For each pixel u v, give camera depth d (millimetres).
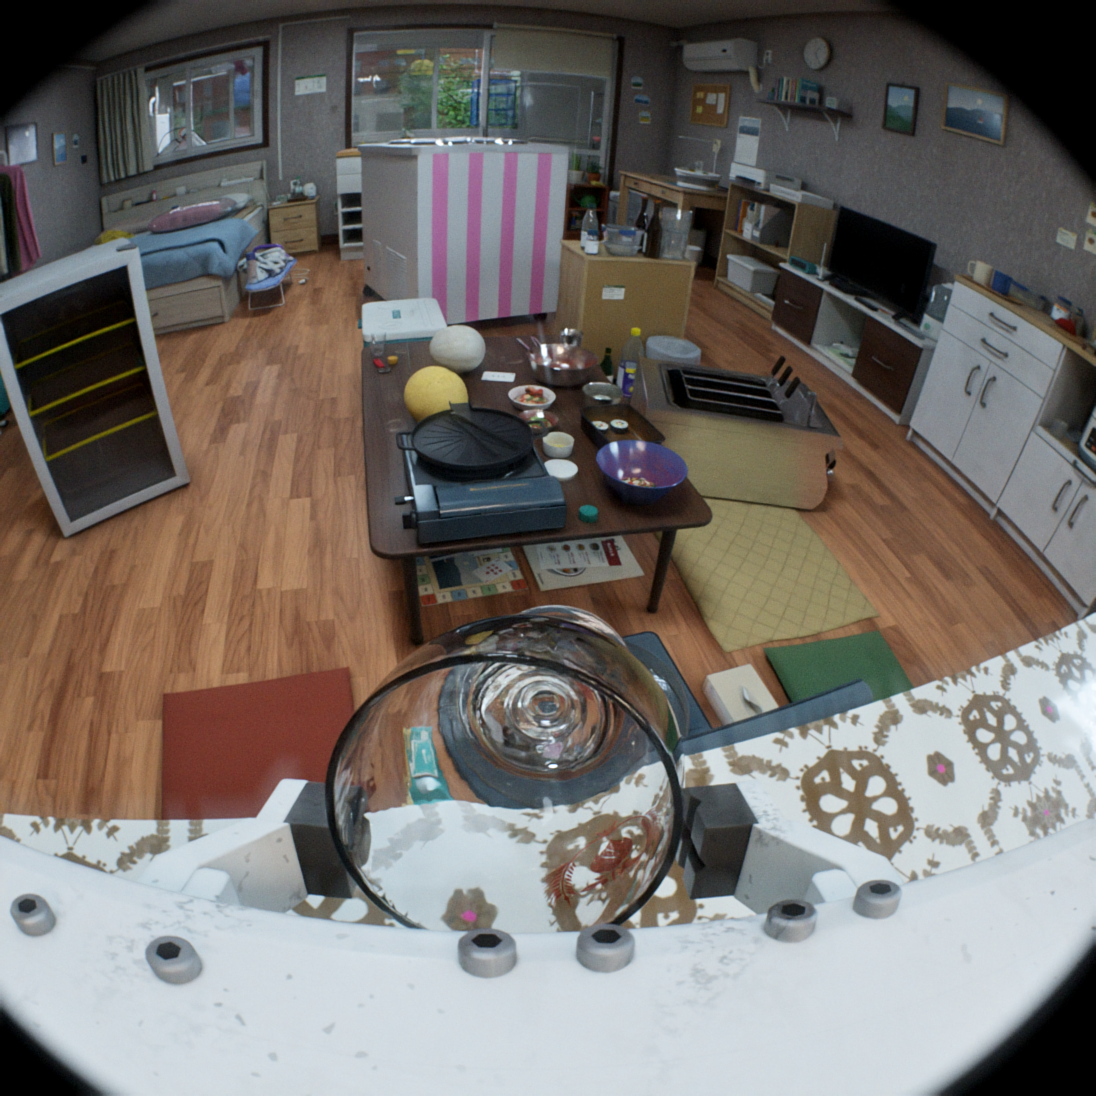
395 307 2233
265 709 1187
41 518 1714
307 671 1337
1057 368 1477
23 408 1307
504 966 52
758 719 673
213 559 1600
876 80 2095
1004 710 457
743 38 2960
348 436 2106
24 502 1783
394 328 2046
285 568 1587
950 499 2037
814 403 1758
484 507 1148
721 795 102
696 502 1328
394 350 1905
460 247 2527
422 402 1417
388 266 2869
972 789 396
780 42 2639
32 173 2441
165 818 978
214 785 1040
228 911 58
